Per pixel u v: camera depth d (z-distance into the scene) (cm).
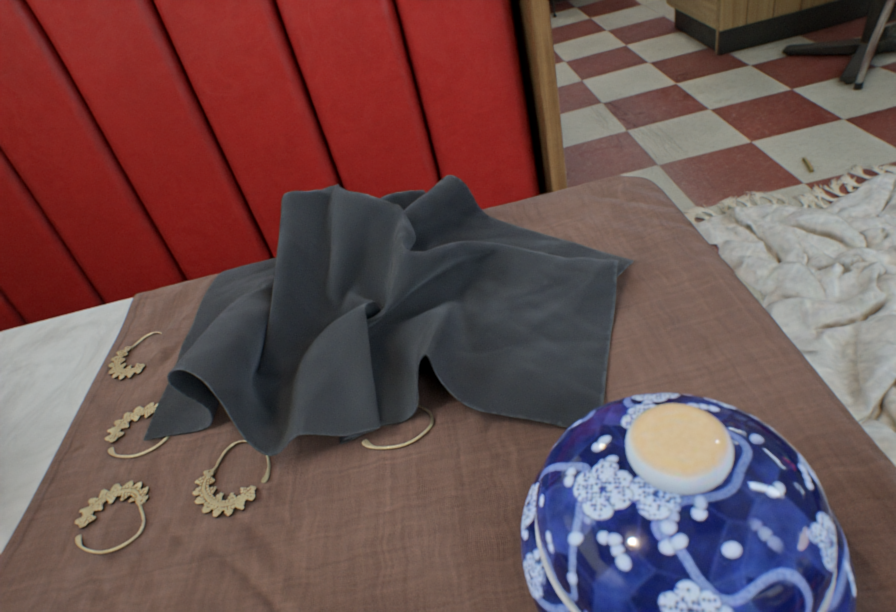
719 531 14.8
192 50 74.3
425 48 75.9
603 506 16.2
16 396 39.2
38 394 38.8
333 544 24.8
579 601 16.0
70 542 28.2
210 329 32.1
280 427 30.4
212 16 72.3
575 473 17.4
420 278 32.3
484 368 29.5
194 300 42.8
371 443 28.5
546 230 39.3
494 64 77.6
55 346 43.0
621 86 244.6
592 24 318.6
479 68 77.7
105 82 75.7
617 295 32.6
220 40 73.9
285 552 25.1
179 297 43.5
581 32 312.4
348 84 77.8
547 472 18.3
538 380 28.0
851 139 174.2
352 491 26.6
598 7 341.1
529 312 32.5
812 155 172.6
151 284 92.9
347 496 26.5
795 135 183.3
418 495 25.6
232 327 32.2
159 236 89.8
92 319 44.8
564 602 17.0
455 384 28.0
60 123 78.2
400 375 31.2
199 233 88.5
